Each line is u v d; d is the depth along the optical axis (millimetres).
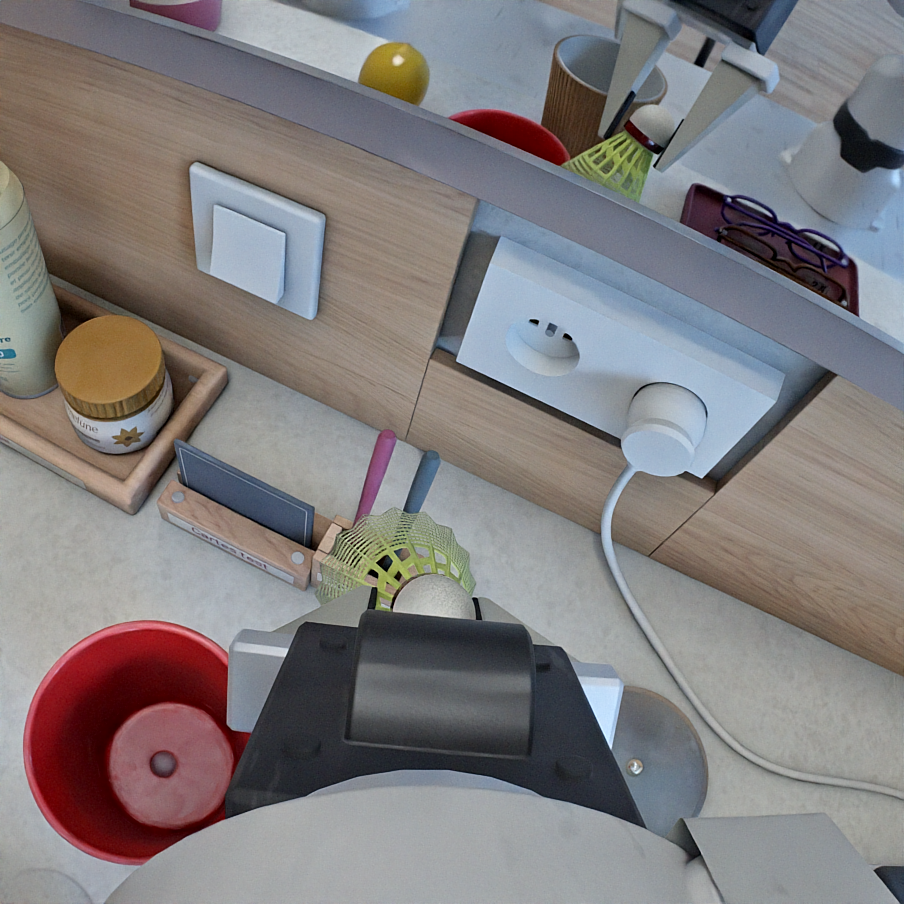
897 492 364
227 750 387
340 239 382
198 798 371
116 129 375
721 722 460
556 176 290
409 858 59
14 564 416
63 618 408
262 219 379
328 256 395
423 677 121
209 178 369
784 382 356
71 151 402
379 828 63
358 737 117
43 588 414
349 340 446
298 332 460
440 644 126
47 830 350
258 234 384
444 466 510
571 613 477
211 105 339
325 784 104
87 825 298
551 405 412
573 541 502
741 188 250
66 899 335
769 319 302
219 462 399
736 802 435
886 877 70
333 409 514
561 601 480
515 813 67
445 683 121
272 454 488
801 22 196
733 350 352
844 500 386
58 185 432
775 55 207
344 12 252
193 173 370
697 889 62
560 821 67
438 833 62
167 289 477
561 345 393
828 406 341
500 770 114
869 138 215
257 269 402
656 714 449
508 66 247
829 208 241
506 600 472
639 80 233
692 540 471
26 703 380
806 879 61
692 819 72
